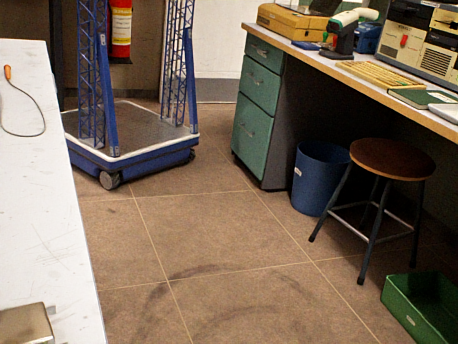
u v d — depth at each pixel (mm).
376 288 1813
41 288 493
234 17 3309
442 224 2208
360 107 2346
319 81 2187
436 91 1508
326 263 1916
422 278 1775
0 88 1016
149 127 2481
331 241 2069
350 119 2360
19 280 499
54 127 869
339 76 1650
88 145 2175
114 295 1590
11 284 492
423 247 2125
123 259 1767
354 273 1881
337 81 2222
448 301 1738
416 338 1572
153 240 1900
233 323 1547
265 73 2228
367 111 2374
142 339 1437
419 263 2006
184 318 1538
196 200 2232
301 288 1754
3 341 391
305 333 1550
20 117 890
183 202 2199
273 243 1995
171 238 1929
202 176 2462
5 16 2909
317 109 2259
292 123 2246
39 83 1080
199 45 3307
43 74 1144
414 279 1763
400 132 2439
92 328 454
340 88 2248
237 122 2565
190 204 2191
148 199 2181
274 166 2331
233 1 3252
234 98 3601
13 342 391
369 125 2423
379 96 1467
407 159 1736
